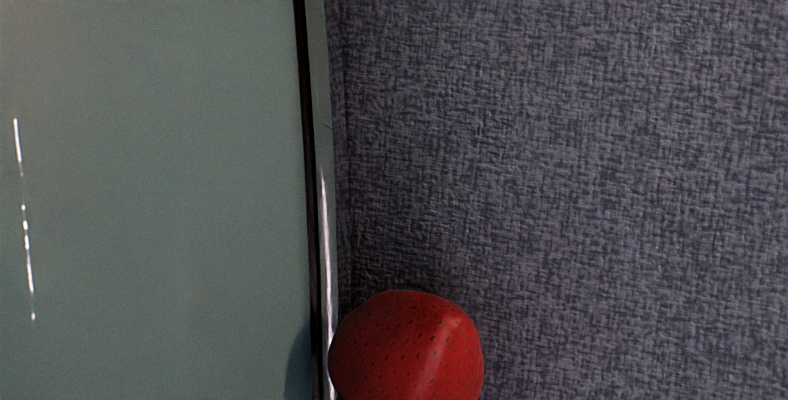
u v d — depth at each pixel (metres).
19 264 0.222
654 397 0.263
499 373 0.272
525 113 0.265
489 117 0.268
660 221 0.260
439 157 0.272
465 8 0.267
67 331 0.228
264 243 0.258
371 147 0.276
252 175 0.255
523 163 0.266
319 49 0.269
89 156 0.229
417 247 0.275
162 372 0.239
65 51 0.226
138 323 0.235
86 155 0.229
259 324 0.257
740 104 0.253
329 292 0.273
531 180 0.266
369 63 0.274
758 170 0.253
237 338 0.252
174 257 0.239
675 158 0.258
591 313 0.265
